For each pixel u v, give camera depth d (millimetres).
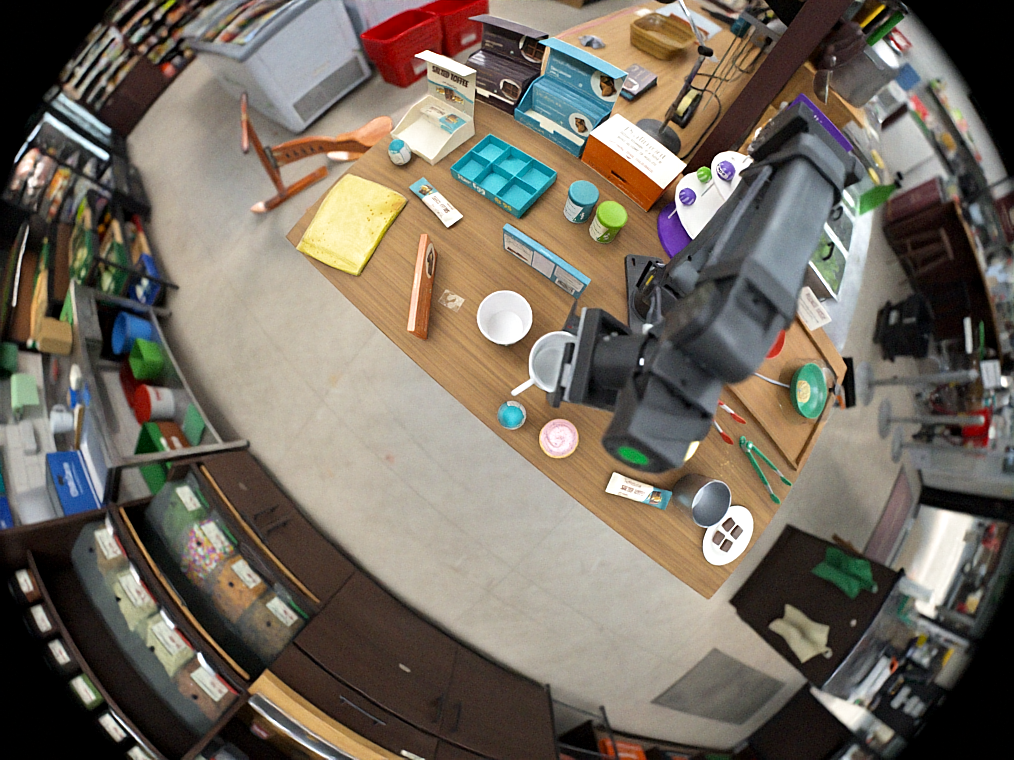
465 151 583
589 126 535
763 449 548
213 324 1475
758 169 220
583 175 580
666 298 422
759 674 1324
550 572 1405
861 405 1449
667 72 662
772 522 1411
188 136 1590
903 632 474
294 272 1489
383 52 1211
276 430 1441
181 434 1197
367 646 930
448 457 1437
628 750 1137
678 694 1332
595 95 491
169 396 1197
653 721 1319
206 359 1462
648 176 490
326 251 559
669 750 1196
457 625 1385
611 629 1381
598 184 579
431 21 1155
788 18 184
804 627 803
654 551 538
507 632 1383
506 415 491
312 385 1455
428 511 1422
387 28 1205
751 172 235
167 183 1556
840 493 1414
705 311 197
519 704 1071
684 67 666
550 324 562
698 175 460
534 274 567
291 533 1169
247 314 1477
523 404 554
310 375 1458
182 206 1534
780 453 543
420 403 1451
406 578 1401
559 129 585
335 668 734
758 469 525
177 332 1473
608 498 545
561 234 572
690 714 1312
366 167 582
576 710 1223
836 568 887
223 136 1571
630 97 632
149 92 1452
